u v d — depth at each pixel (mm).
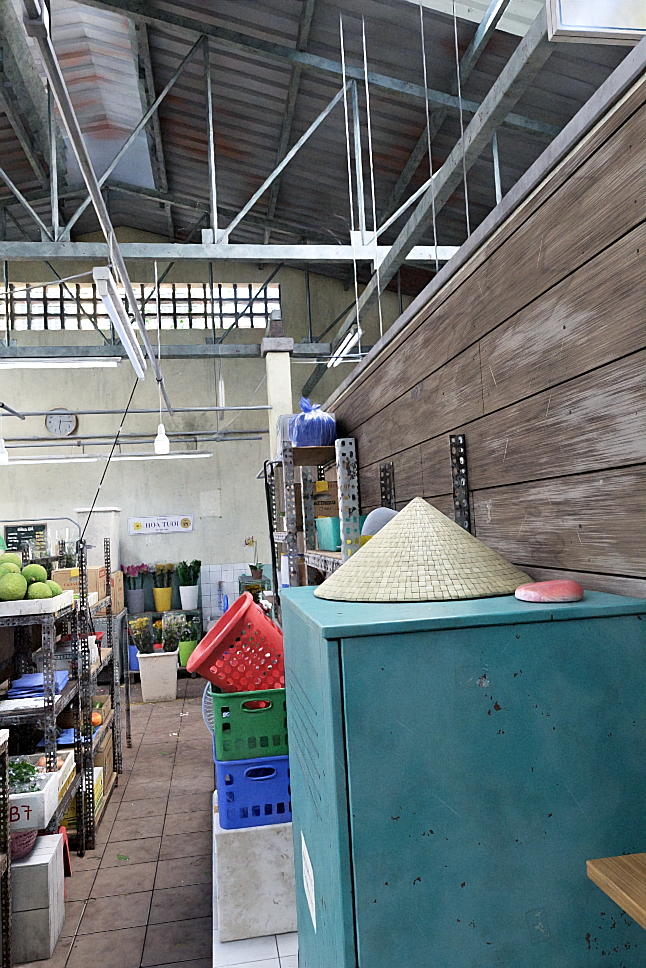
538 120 5293
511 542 1420
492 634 915
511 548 1421
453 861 887
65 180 7778
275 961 2105
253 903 2234
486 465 1526
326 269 9170
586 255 1097
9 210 7854
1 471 8538
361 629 885
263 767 2270
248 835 2246
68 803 3438
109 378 8813
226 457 8974
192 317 9136
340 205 7384
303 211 7669
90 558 5202
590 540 1123
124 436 8793
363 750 879
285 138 6144
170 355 6697
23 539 8514
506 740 908
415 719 892
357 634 884
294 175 7014
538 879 902
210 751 5407
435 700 897
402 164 6421
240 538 8932
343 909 864
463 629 910
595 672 934
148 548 8746
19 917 2848
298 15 4913
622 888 745
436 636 903
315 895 1110
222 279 9122
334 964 939
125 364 8855
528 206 1281
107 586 5161
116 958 2830
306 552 2232
